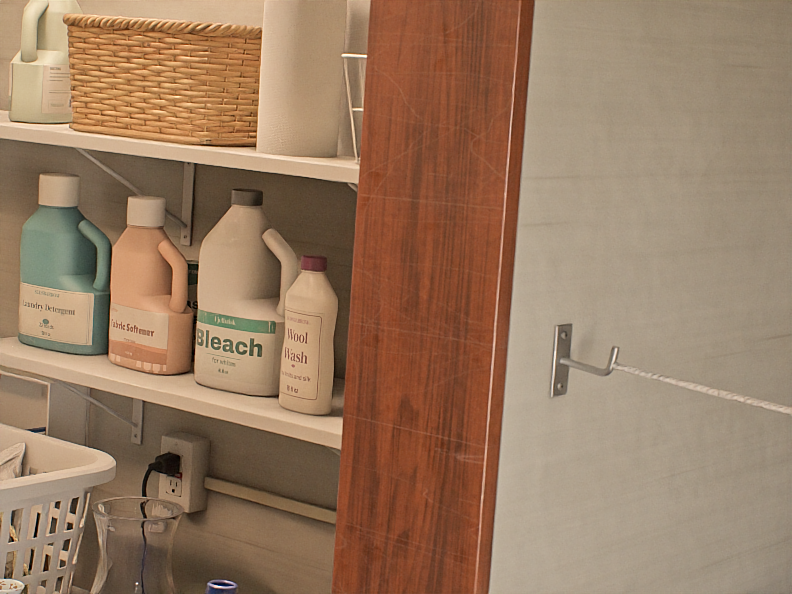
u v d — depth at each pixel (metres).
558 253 1.369
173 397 2.492
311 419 2.382
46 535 2.506
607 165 1.406
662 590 1.570
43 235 2.746
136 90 2.546
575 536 1.444
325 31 2.388
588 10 1.355
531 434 1.374
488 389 1.325
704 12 1.490
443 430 1.353
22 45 2.748
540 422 1.381
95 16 2.570
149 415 2.960
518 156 1.310
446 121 1.333
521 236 1.327
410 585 1.382
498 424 1.337
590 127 1.379
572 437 1.420
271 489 2.798
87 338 2.727
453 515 1.352
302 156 2.402
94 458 2.593
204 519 2.895
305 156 2.402
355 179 2.263
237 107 2.509
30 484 2.425
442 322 1.347
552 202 1.353
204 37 2.459
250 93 2.524
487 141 1.311
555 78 1.333
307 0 2.373
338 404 2.495
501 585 1.370
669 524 1.563
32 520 2.675
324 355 2.397
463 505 1.346
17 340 2.829
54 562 2.530
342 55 2.300
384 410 1.388
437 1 1.332
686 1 1.465
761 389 1.665
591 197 1.394
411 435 1.373
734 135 1.559
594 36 1.367
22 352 2.728
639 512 1.520
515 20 1.289
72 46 2.621
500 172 1.306
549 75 1.327
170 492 2.880
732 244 1.583
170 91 2.505
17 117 2.766
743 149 1.575
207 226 2.850
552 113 1.337
